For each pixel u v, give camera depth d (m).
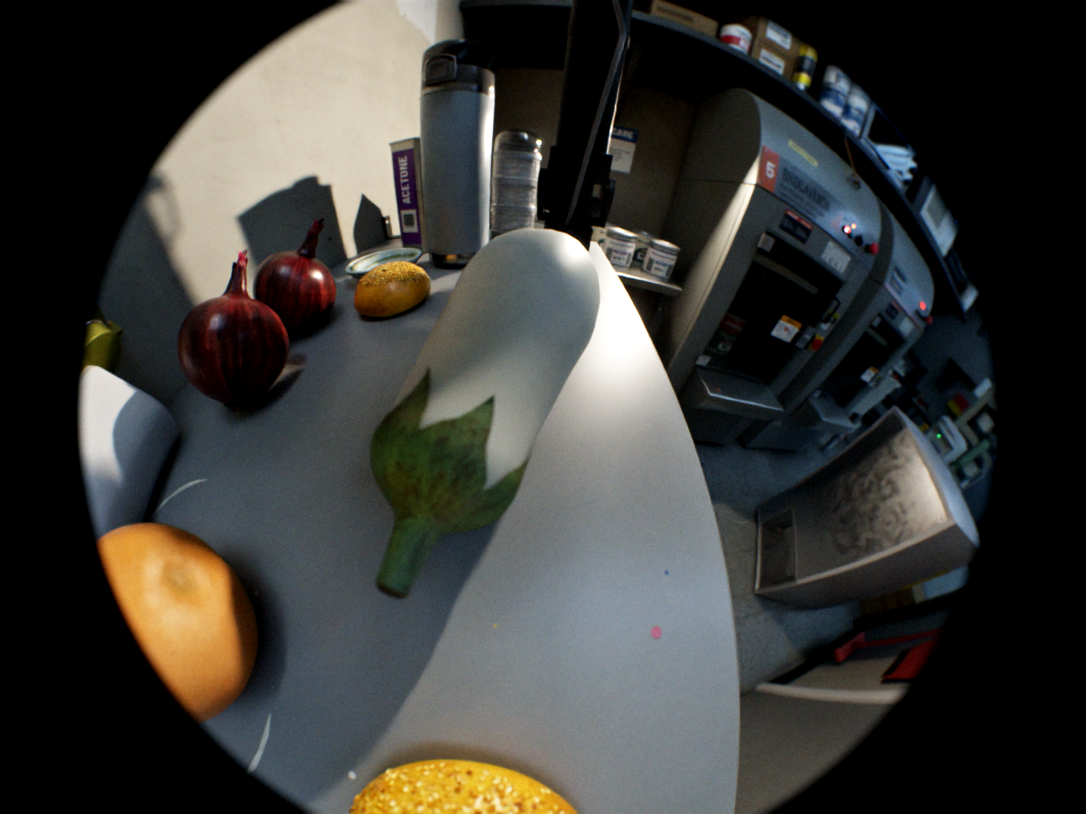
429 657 0.057
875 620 0.409
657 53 0.291
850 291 0.470
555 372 0.089
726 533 0.947
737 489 1.107
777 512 0.854
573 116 0.134
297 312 0.137
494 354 0.073
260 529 0.069
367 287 0.164
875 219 0.280
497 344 0.074
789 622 0.632
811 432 1.098
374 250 0.347
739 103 0.290
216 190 0.078
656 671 0.058
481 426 0.063
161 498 0.053
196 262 0.093
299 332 0.167
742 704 0.404
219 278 0.126
